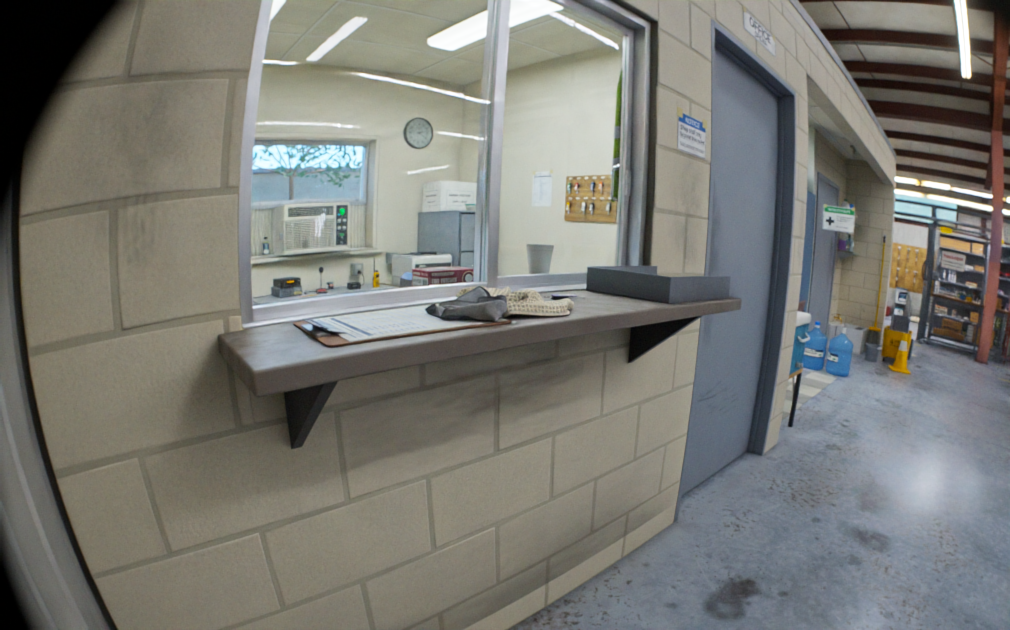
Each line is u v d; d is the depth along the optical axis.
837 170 5.383
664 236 1.605
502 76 1.057
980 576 1.538
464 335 0.762
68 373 0.539
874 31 4.805
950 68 4.862
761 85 2.142
